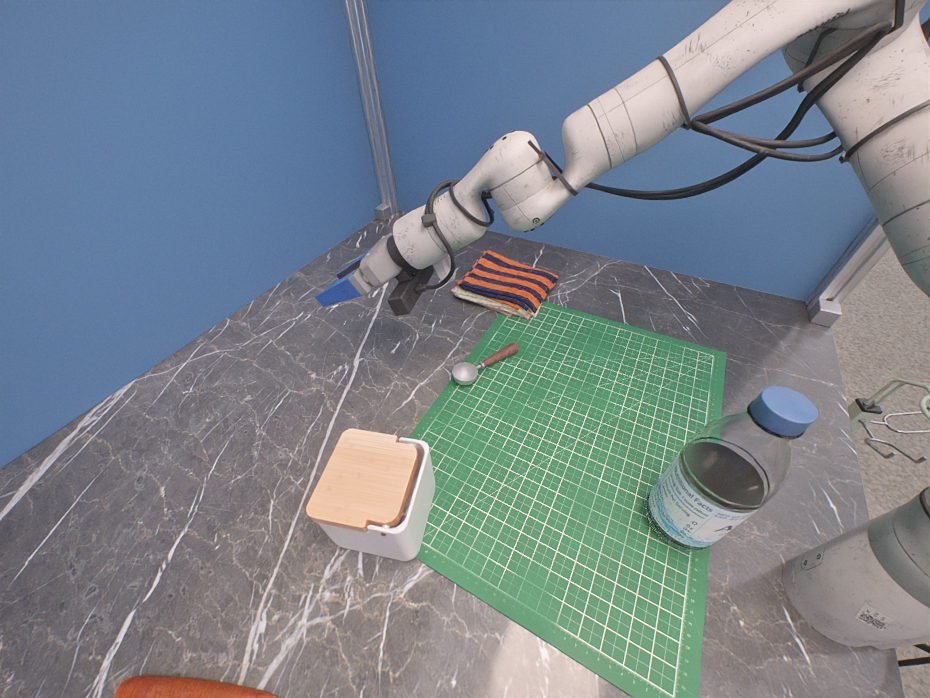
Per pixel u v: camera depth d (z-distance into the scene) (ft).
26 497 1.881
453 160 3.362
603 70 2.425
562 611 1.442
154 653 1.411
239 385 2.357
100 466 1.988
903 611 1.097
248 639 1.429
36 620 1.503
